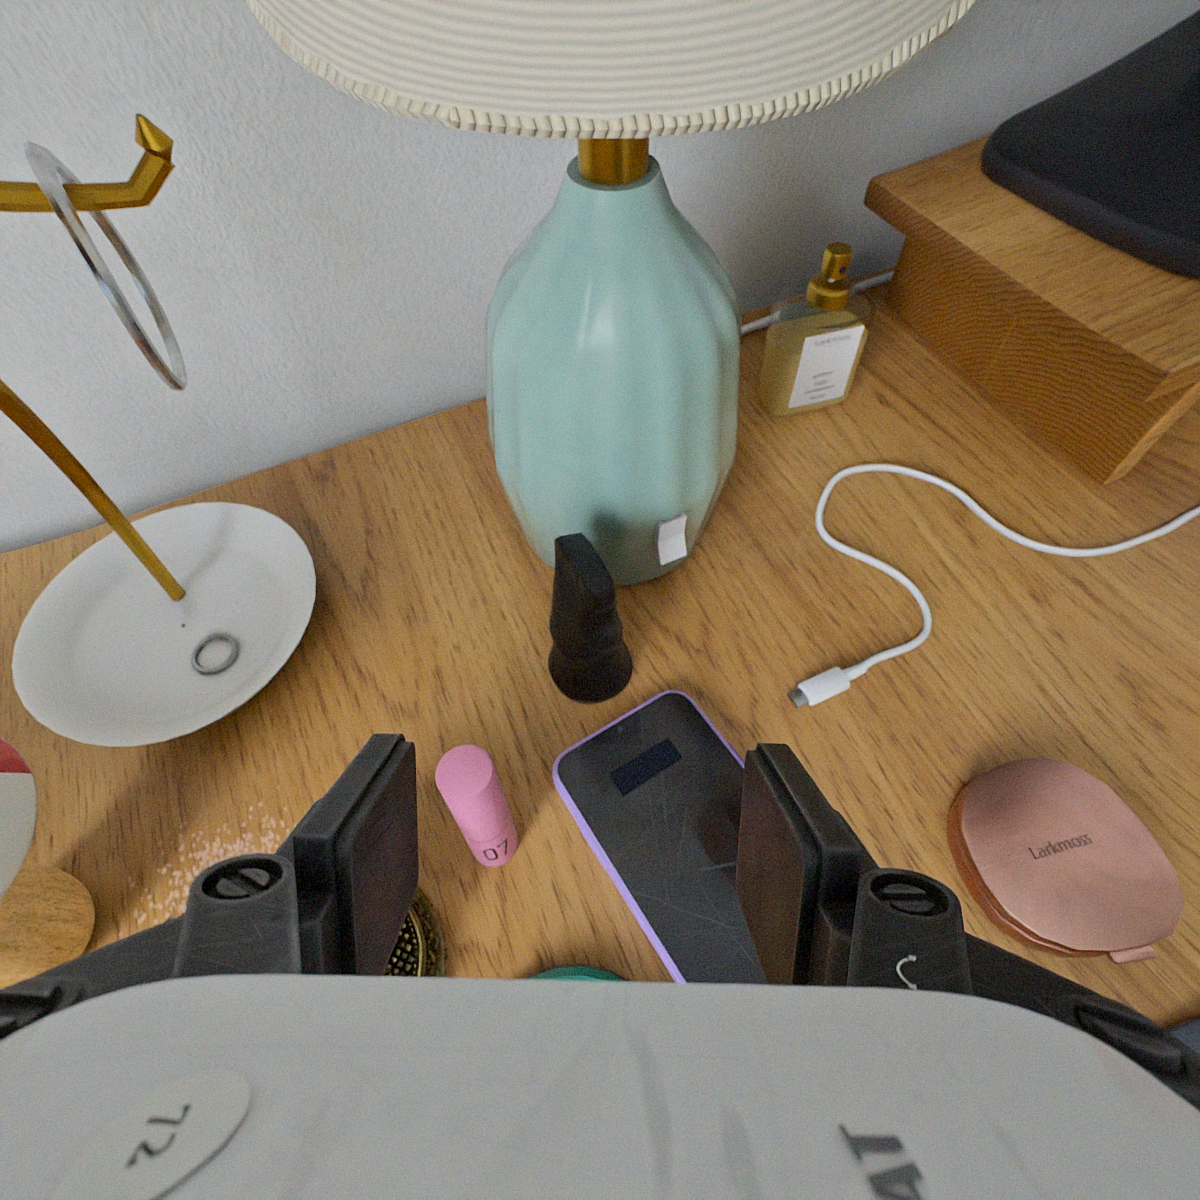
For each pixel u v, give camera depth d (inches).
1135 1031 3.01
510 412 11.45
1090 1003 3.05
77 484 11.35
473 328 17.15
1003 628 13.49
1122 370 12.66
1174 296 13.13
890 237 20.71
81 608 13.76
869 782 11.94
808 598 13.98
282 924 3.16
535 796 11.95
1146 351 12.43
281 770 12.32
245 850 11.55
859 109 17.25
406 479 16.00
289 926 3.15
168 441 15.92
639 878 10.87
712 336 10.35
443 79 5.78
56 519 16.17
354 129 13.06
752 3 5.36
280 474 16.19
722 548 14.71
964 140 19.37
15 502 15.55
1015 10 17.65
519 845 11.51
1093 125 15.35
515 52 5.50
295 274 14.46
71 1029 2.27
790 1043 2.18
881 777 11.98
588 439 10.85
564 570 10.98
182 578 14.24
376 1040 2.14
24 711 13.07
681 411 10.69
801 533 14.87
